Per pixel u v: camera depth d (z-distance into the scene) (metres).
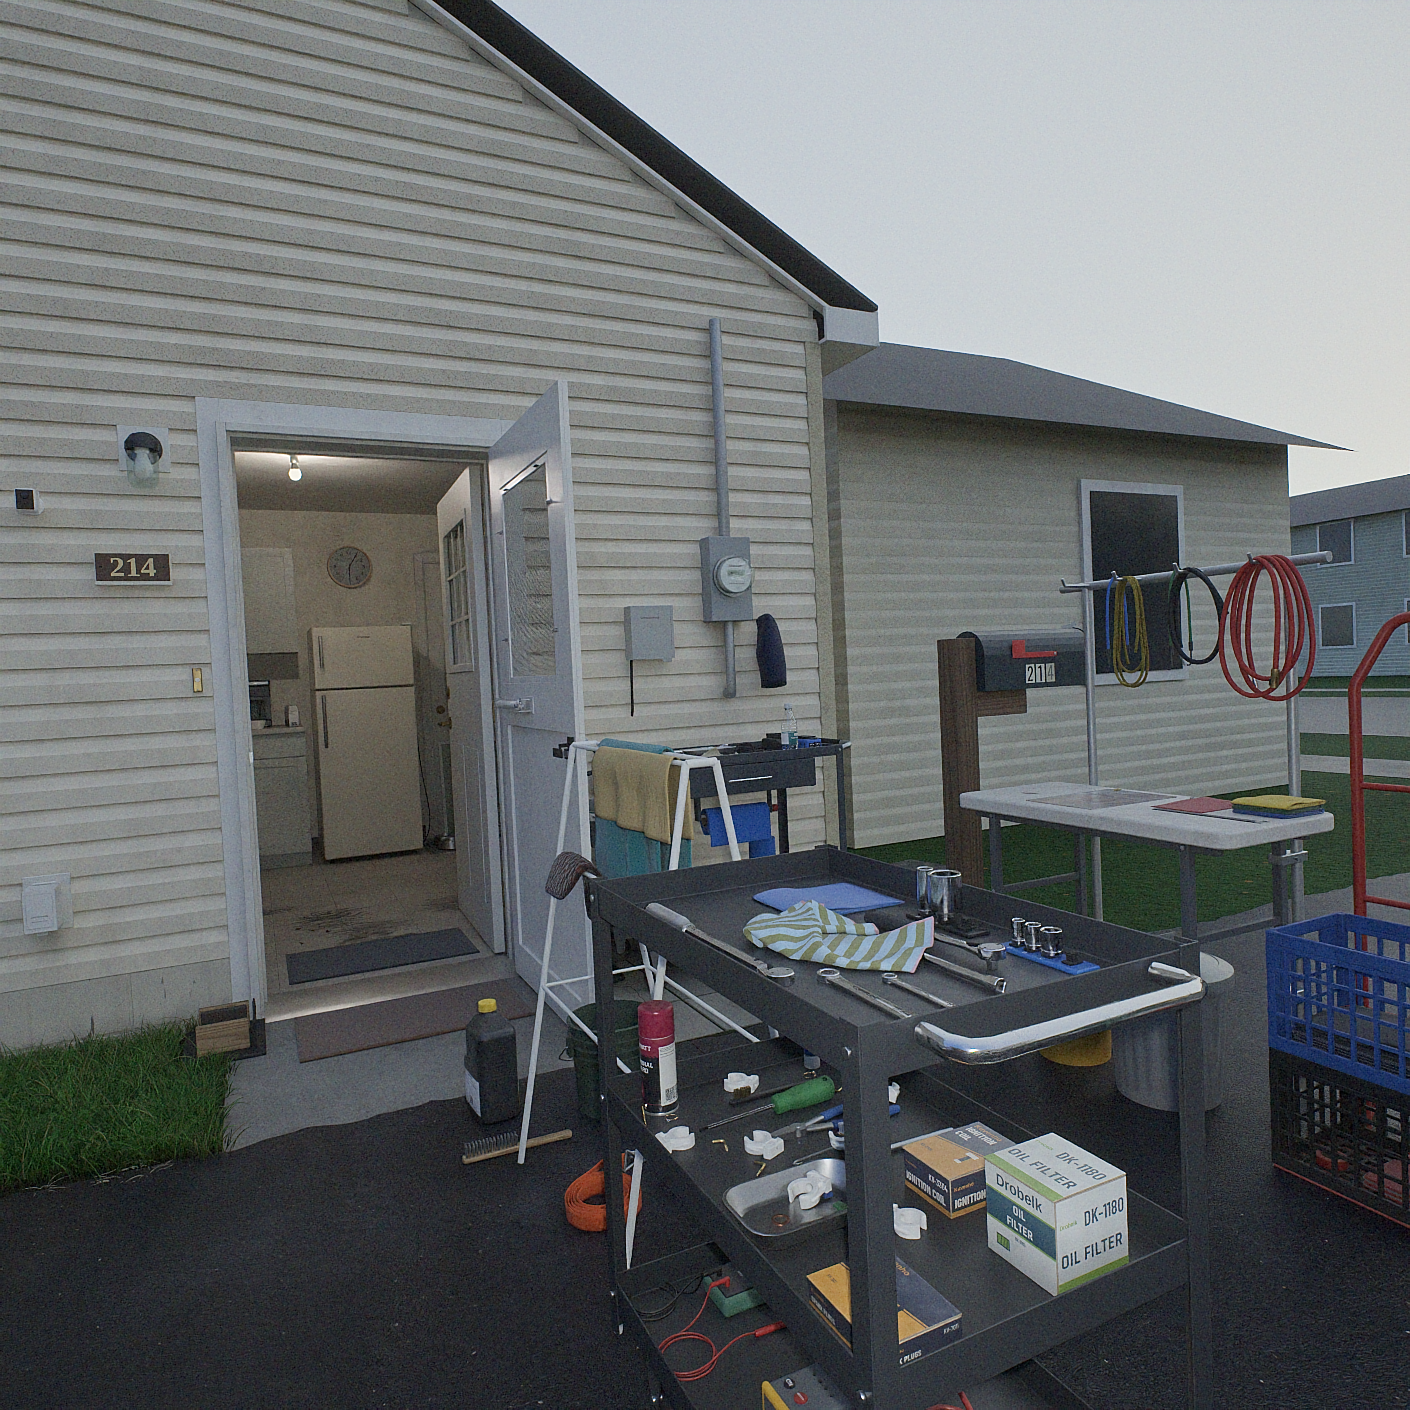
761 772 3.570
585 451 3.843
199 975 3.249
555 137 3.780
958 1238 1.098
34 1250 1.986
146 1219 2.084
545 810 3.226
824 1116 1.393
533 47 3.695
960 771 3.120
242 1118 2.557
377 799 6.243
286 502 6.302
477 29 3.722
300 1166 2.284
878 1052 0.825
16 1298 1.829
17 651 3.017
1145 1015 0.871
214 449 3.253
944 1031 0.820
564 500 2.819
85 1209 2.136
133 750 3.158
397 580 6.921
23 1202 2.178
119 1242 2.000
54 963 3.067
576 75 3.744
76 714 3.091
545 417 2.938
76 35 3.075
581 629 3.848
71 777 3.091
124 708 3.152
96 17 3.103
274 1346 1.662
